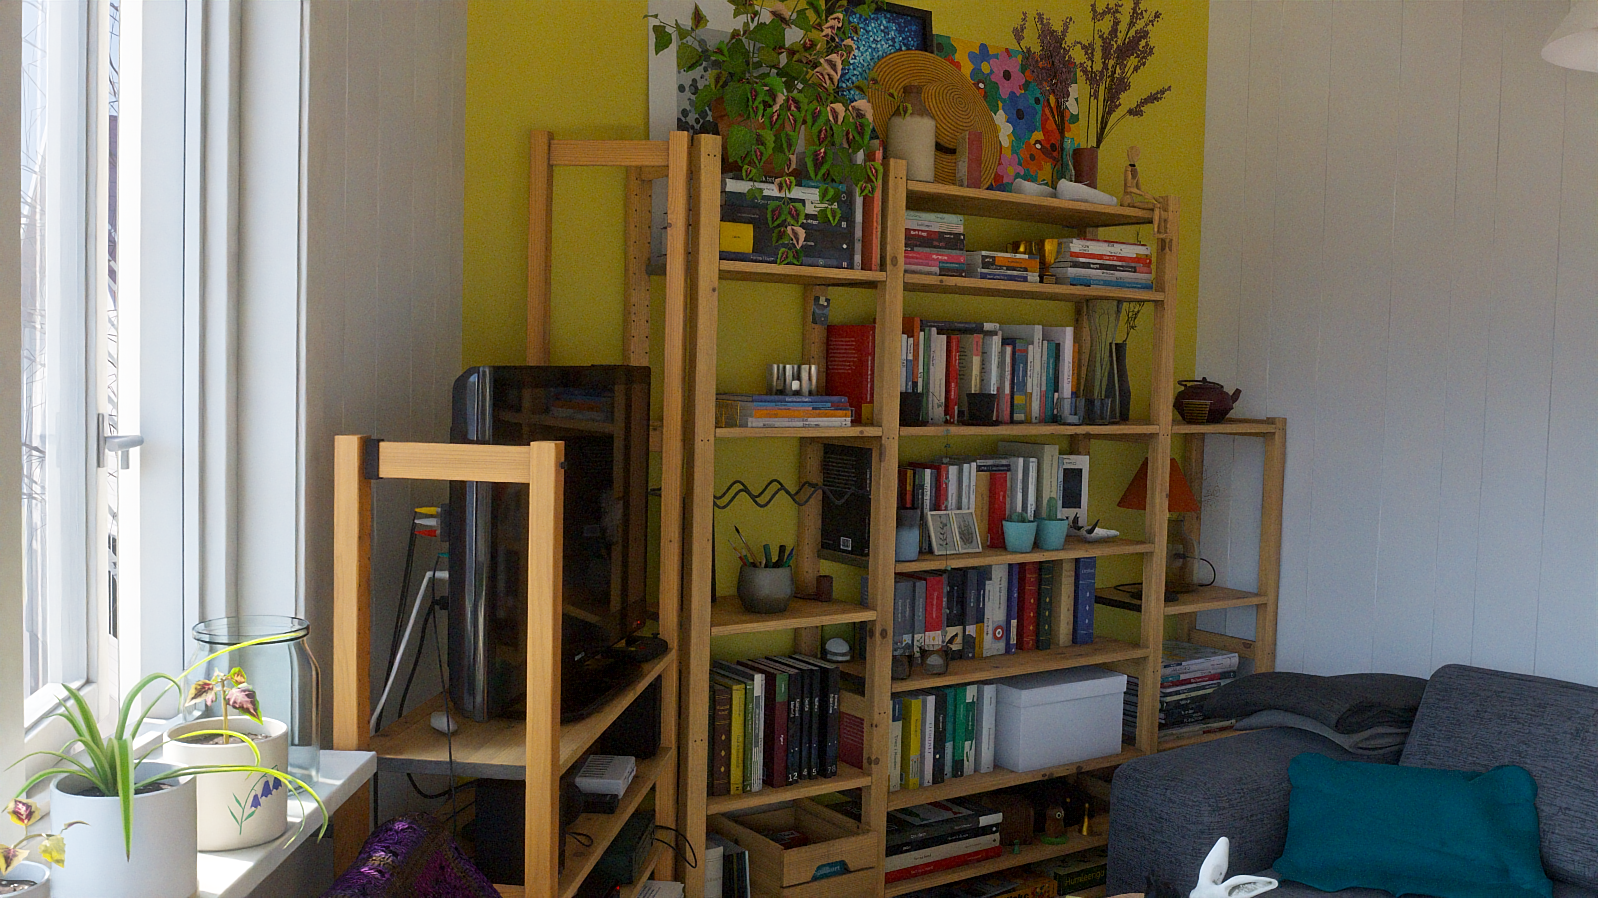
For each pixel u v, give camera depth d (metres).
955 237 3.120
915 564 3.051
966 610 3.299
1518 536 3.243
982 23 3.477
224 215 1.814
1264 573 3.755
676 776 2.773
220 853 1.491
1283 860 2.735
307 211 1.858
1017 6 3.538
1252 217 3.836
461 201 2.741
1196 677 3.664
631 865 2.430
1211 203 3.947
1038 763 3.333
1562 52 1.984
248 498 1.872
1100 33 3.708
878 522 2.993
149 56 1.802
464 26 2.721
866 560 3.080
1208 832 2.709
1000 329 3.483
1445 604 3.392
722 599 3.091
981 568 3.386
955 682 3.137
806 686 2.970
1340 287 3.617
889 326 2.970
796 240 2.724
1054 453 3.430
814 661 3.046
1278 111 3.763
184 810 1.318
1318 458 3.677
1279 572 3.779
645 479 2.655
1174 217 3.446
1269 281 3.794
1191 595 3.721
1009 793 3.529
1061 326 3.693
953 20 3.425
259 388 1.864
